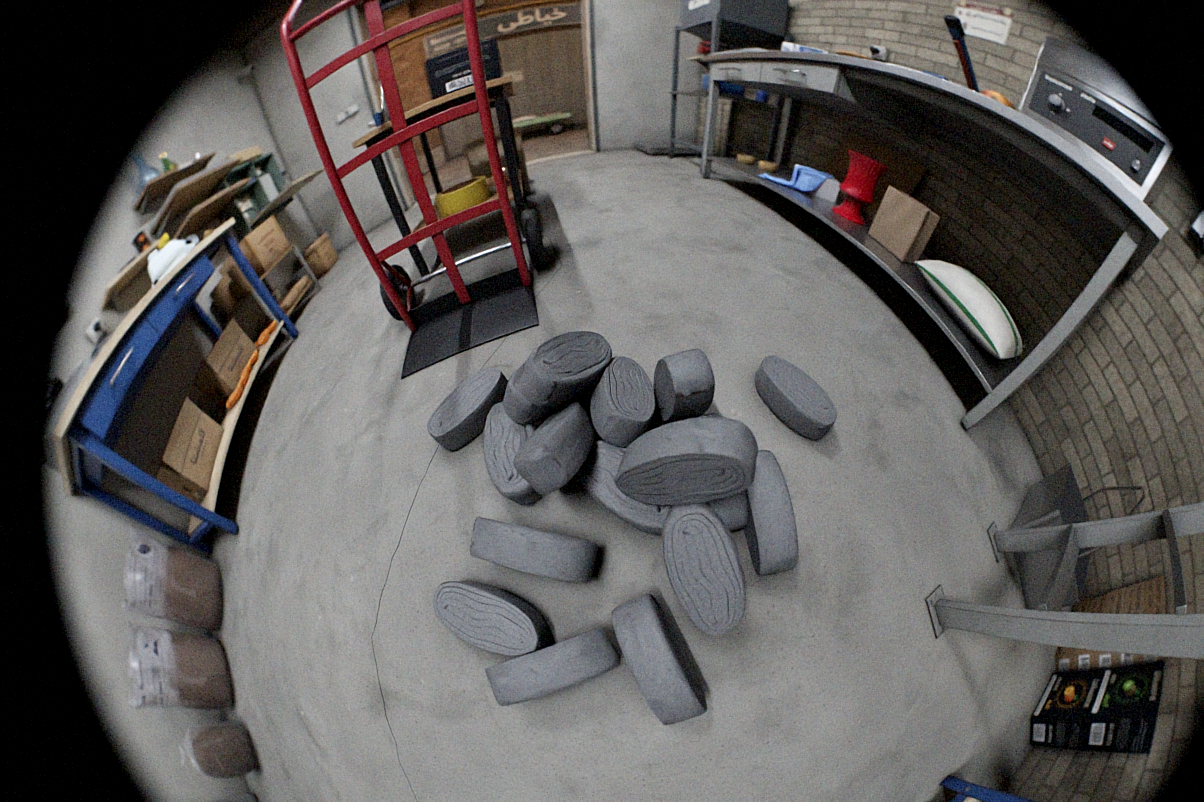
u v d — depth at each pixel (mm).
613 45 781
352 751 244
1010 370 531
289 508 472
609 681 397
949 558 460
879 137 602
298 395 646
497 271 825
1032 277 360
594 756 338
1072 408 362
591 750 343
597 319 701
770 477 431
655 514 449
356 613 397
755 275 808
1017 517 475
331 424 584
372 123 233
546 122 3002
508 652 359
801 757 325
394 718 317
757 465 446
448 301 703
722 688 392
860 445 569
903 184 657
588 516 505
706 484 372
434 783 265
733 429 348
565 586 457
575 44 1552
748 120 1212
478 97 240
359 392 627
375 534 471
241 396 478
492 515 501
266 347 598
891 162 637
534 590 452
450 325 705
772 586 459
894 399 628
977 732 252
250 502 459
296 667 297
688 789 311
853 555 476
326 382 658
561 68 1989
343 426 580
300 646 327
